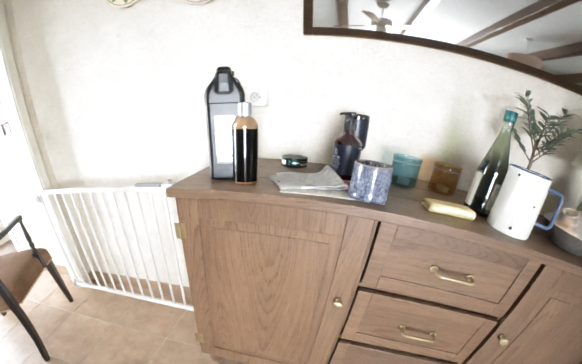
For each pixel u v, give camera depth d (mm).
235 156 605
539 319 535
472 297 589
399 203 572
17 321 1550
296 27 560
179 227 753
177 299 1642
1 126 1090
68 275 1914
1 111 998
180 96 841
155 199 1232
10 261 1223
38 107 989
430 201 537
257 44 635
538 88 398
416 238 551
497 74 437
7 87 827
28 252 1296
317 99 724
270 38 609
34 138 1070
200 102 842
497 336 627
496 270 517
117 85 851
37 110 1003
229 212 675
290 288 792
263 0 513
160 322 1501
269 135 871
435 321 690
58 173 1272
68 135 1081
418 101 611
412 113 646
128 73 804
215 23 605
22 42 724
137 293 1702
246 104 513
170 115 909
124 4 569
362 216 553
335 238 636
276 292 821
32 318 1566
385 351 838
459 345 712
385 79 601
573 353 537
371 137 756
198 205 687
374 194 531
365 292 708
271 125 841
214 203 669
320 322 845
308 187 608
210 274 862
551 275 447
